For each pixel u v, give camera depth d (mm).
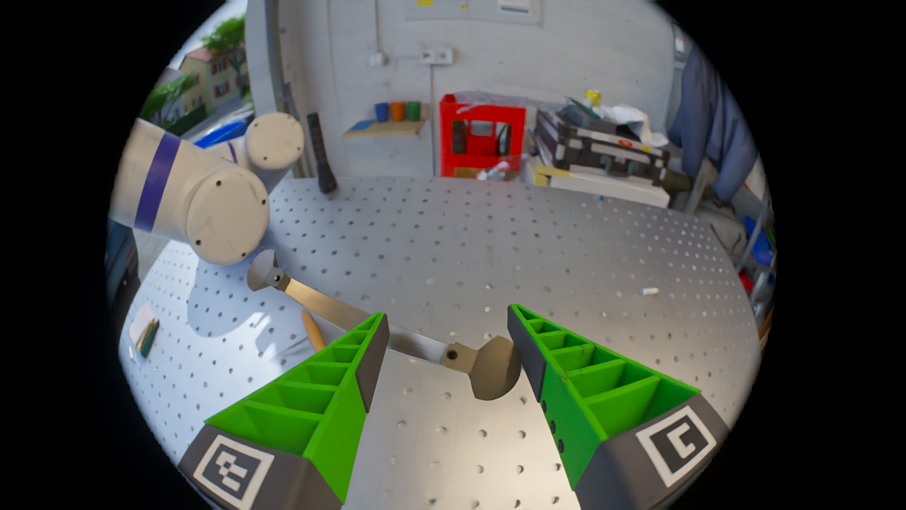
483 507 229
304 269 525
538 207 651
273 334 405
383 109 1189
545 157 878
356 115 1302
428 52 994
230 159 288
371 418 319
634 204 683
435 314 441
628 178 786
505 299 458
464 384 356
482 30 923
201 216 173
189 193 158
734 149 458
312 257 538
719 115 468
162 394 264
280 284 128
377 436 301
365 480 255
